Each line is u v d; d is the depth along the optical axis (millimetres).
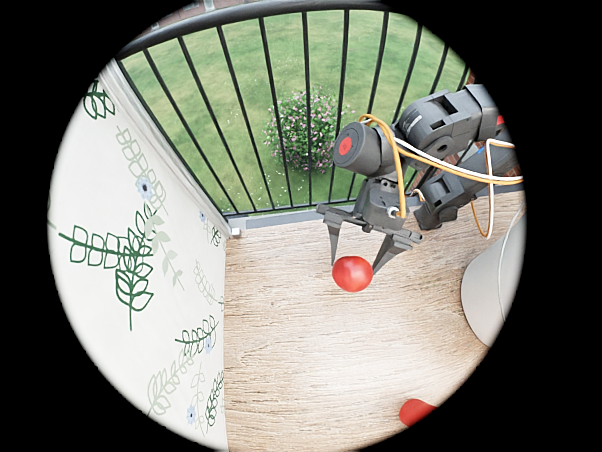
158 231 267
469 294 357
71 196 148
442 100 235
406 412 290
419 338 372
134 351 189
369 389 342
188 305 311
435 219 433
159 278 254
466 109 206
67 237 140
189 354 286
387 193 254
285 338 403
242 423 334
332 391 349
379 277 439
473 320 342
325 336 397
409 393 328
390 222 230
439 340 364
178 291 291
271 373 374
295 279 458
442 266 432
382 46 542
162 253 269
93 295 157
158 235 266
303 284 451
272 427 327
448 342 359
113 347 164
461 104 211
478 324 328
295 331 407
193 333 309
